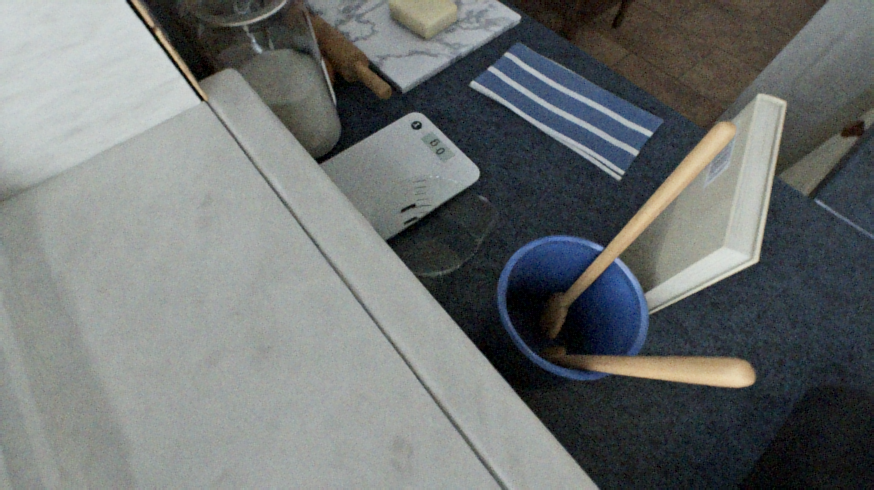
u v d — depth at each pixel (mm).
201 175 276
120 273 241
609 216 530
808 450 355
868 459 303
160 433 200
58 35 226
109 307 231
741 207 261
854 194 544
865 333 454
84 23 230
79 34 232
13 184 264
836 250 504
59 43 229
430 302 232
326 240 251
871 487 283
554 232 519
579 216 531
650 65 1987
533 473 190
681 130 601
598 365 257
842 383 429
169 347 220
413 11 667
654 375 194
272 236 253
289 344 220
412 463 193
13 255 248
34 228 257
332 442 197
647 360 203
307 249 248
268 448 196
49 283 239
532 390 428
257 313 229
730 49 2039
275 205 264
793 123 1541
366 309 233
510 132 602
